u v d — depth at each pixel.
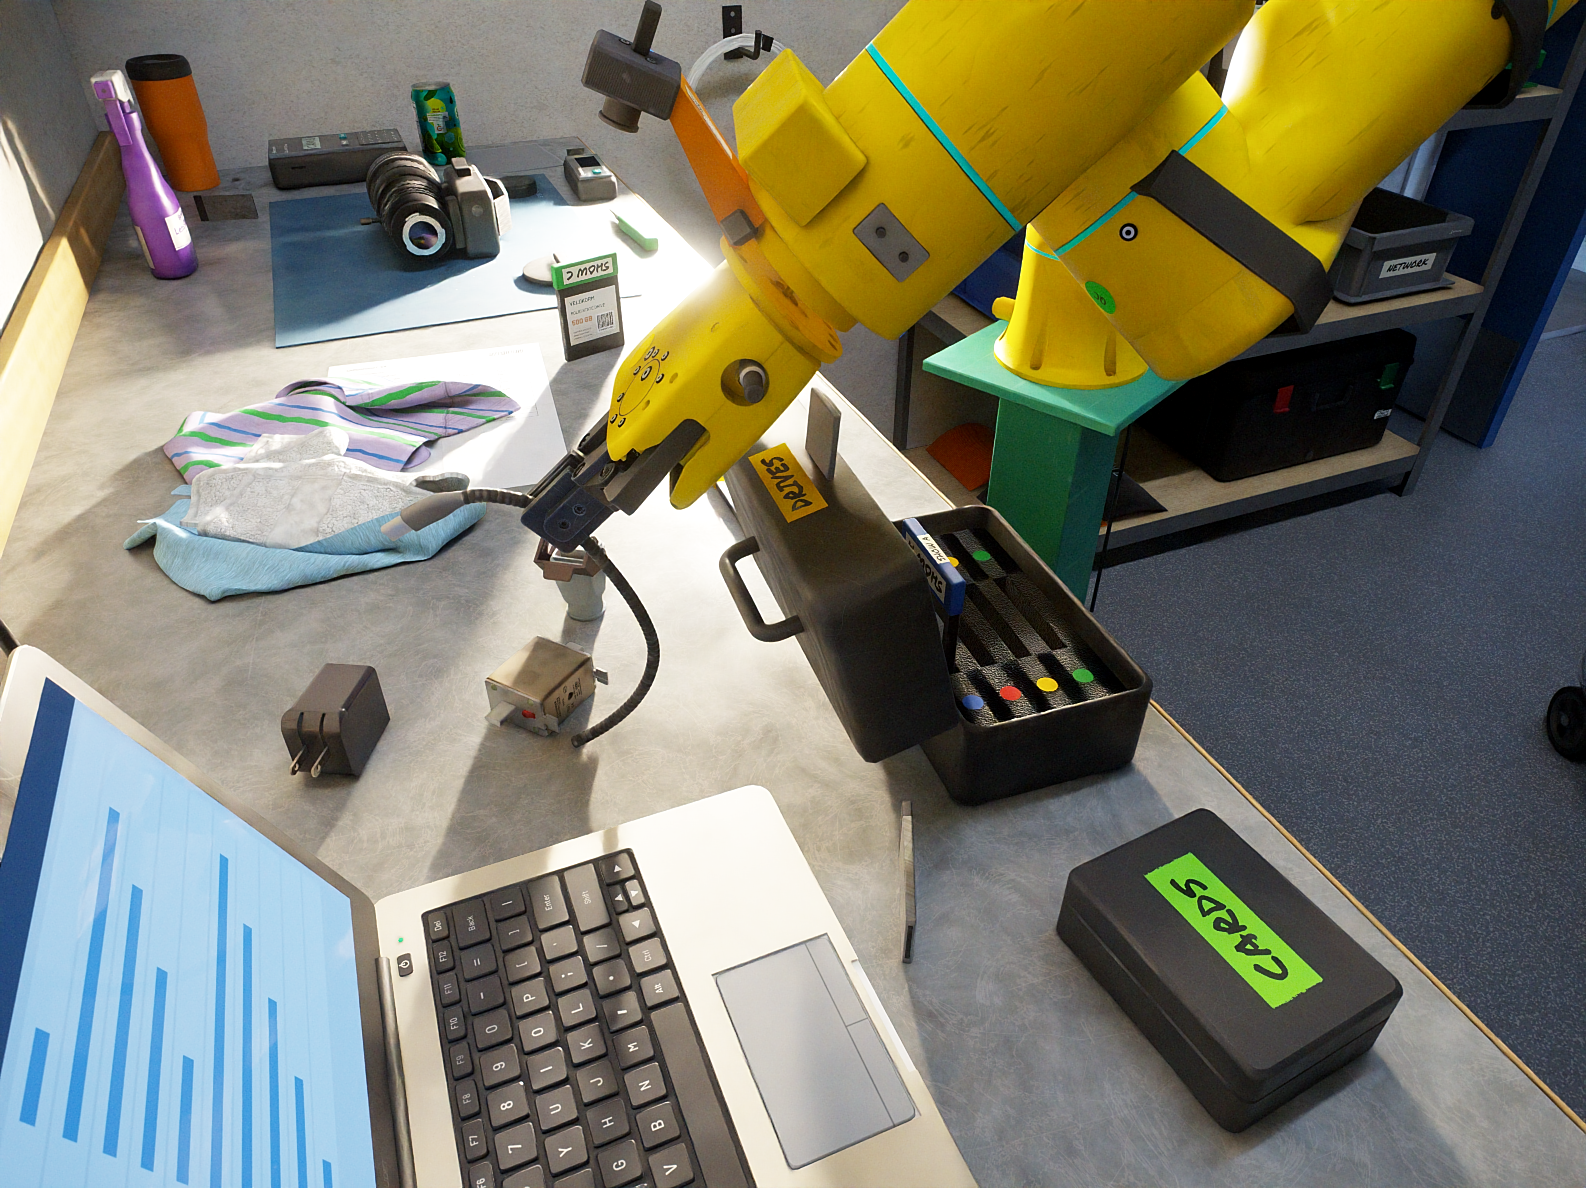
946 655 0.617
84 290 1.210
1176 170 0.469
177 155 1.537
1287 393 2.288
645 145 1.926
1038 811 0.594
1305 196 0.480
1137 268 0.493
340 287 1.246
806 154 0.397
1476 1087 0.465
